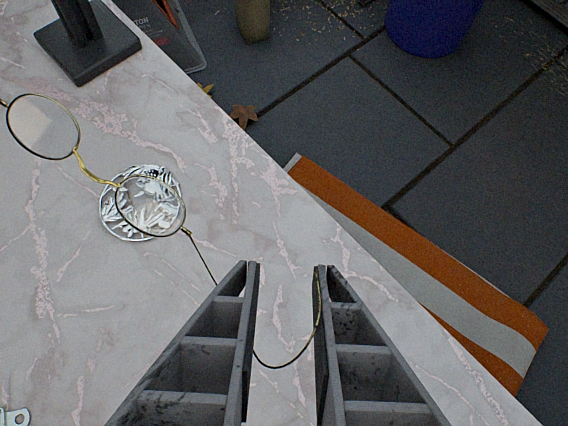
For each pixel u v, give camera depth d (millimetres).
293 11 1518
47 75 352
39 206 310
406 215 1255
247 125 1342
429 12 1306
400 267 1173
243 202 320
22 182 316
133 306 288
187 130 339
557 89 1455
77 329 281
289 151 1311
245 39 1446
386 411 78
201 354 93
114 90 350
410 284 1157
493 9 1576
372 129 1355
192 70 1397
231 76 1402
